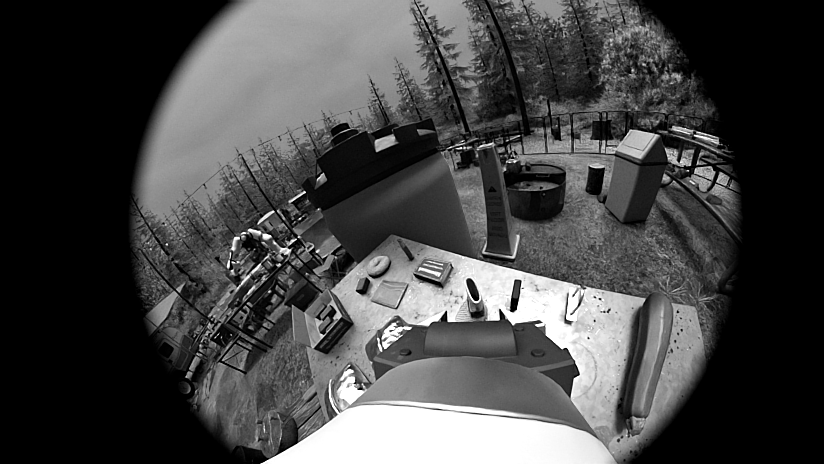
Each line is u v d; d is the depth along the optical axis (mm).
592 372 83
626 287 485
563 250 960
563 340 138
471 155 4278
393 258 469
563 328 152
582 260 810
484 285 279
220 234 7972
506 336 56
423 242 723
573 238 992
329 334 244
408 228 657
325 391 141
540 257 1018
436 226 737
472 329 65
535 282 236
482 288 275
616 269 604
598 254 765
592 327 127
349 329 283
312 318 325
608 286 571
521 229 1355
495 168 803
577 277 743
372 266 433
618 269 595
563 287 201
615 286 540
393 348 64
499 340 55
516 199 1394
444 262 343
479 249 1367
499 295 248
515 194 1370
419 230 687
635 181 569
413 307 293
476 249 1382
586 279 696
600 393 57
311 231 1919
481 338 58
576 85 5548
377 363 51
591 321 134
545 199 1197
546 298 203
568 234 1048
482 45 4144
